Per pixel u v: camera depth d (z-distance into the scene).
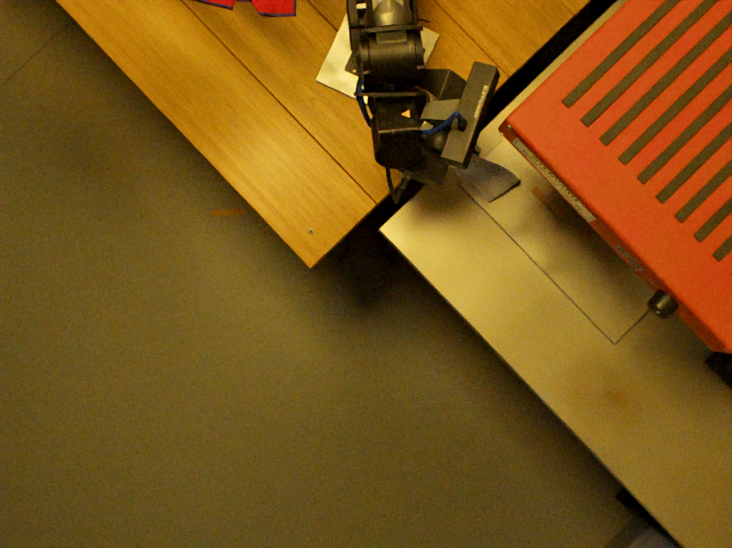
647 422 1.218
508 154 1.231
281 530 2.034
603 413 1.219
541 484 2.040
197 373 2.059
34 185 2.089
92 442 2.049
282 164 1.183
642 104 0.880
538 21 1.195
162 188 2.088
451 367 2.058
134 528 2.036
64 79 2.106
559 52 1.685
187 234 2.080
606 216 0.876
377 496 2.039
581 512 2.035
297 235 1.176
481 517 2.035
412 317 2.066
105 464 2.046
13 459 2.047
